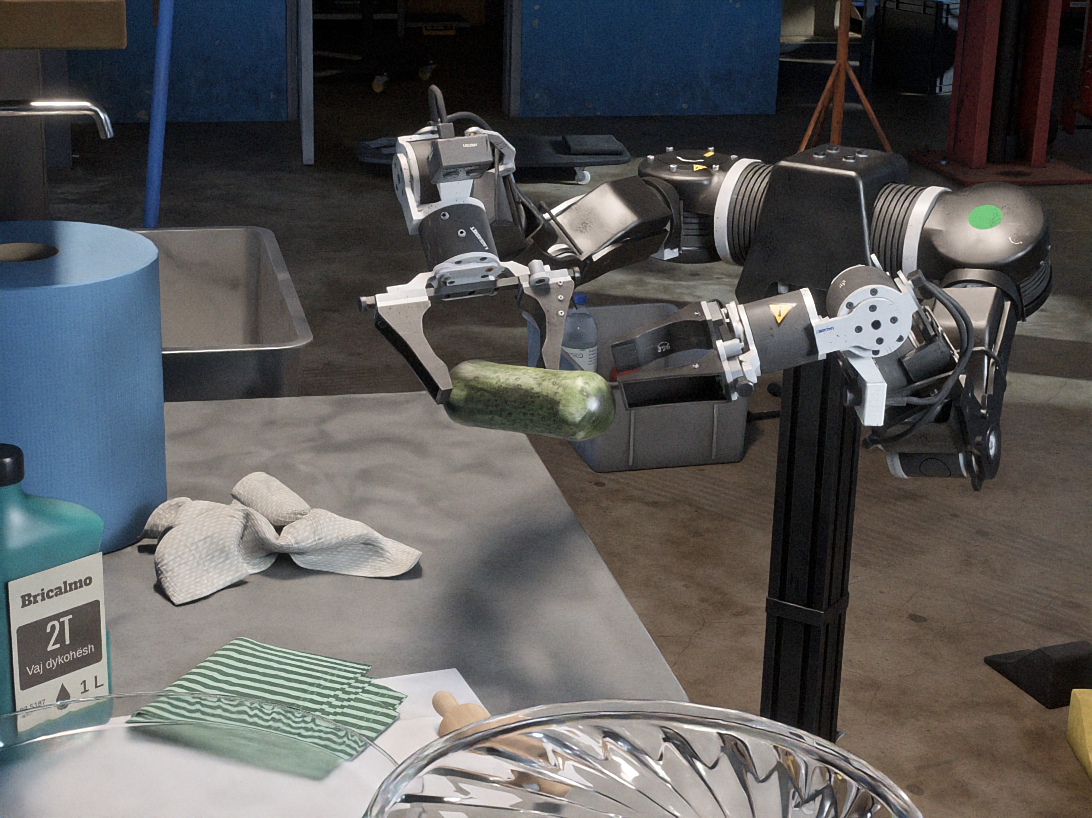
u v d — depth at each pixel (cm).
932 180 765.9
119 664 165.2
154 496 190.8
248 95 834.9
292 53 833.1
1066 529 435.4
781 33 928.5
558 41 855.8
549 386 152.8
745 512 439.6
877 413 156.3
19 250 189.8
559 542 192.1
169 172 742.2
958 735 345.2
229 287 306.0
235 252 304.8
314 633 171.7
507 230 169.7
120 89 822.9
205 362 248.0
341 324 565.2
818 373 192.9
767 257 189.7
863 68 931.6
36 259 190.1
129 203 694.6
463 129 834.1
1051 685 353.7
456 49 1031.1
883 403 156.0
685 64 871.0
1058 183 764.5
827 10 931.0
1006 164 787.9
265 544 182.0
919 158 796.9
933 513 442.1
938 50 937.2
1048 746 342.3
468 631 172.9
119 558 185.6
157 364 189.0
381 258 634.4
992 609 394.9
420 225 161.5
